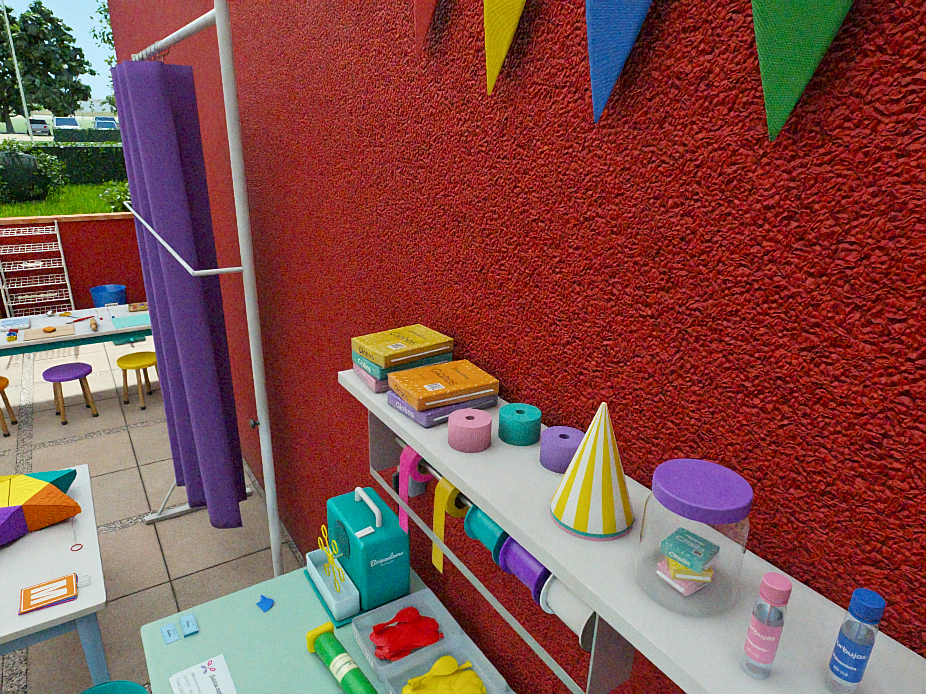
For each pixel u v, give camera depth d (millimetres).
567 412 1006
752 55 647
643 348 845
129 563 2659
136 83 1872
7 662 2165
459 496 1047
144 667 2157
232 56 1262
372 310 1603
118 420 3907
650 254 806
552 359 1015
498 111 1021
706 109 703
